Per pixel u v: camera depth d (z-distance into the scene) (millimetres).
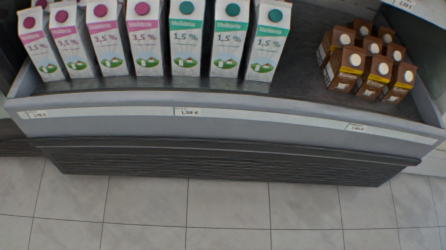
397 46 610
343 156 748
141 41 566
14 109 571
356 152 727
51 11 482
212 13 637
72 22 498
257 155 813
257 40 559
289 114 604
